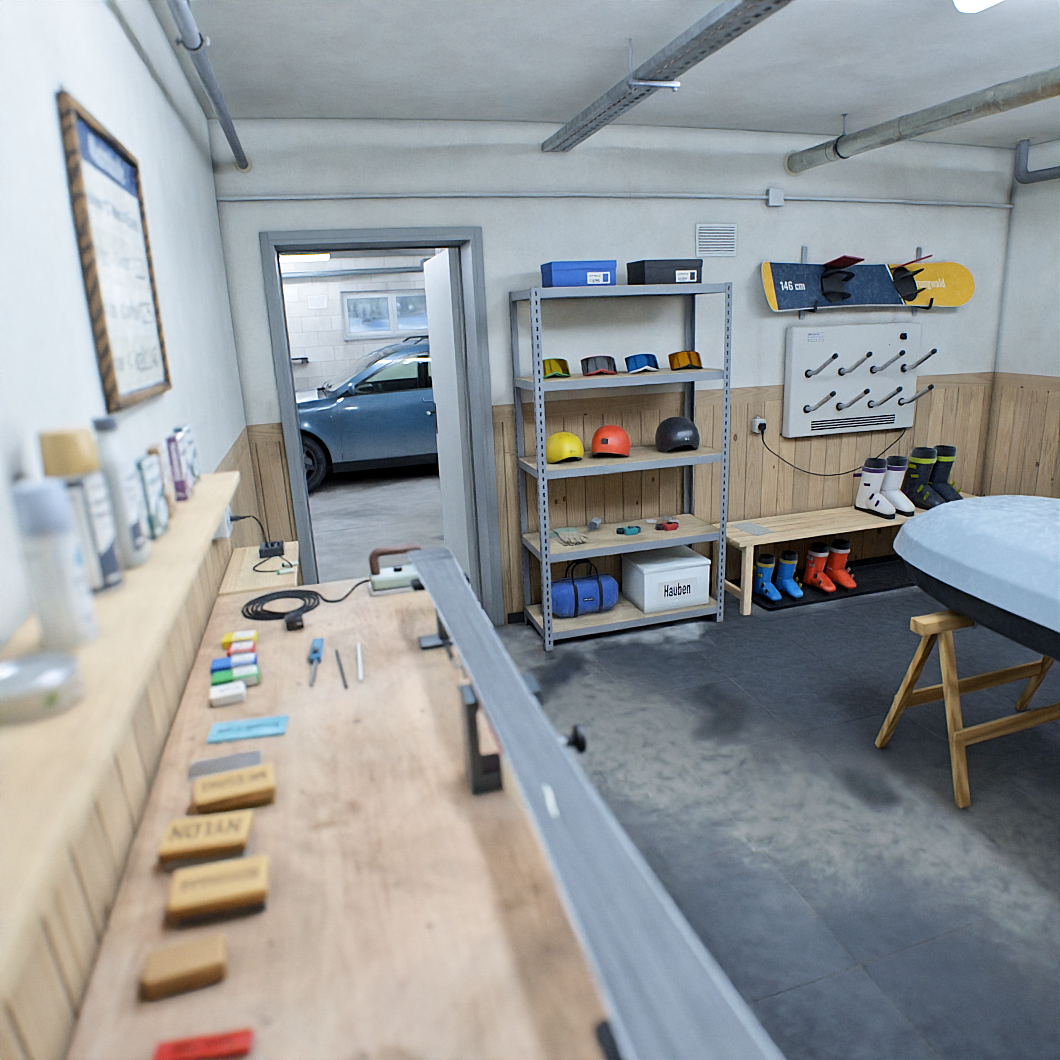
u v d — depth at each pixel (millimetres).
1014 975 1732
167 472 1230
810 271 3964
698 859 2220
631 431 3958
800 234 3934
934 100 3166
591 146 3513
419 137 3293
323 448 7726
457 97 2967
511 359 3677
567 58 2563
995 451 4616
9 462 802
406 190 3338
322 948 859
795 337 4007
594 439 3635
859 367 4172
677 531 3826
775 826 2342
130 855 1026
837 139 3420
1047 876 2039
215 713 1417
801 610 4033
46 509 677
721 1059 534
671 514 4156
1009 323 4394
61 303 1028
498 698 1090
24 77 940
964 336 4410
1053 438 4207
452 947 855
